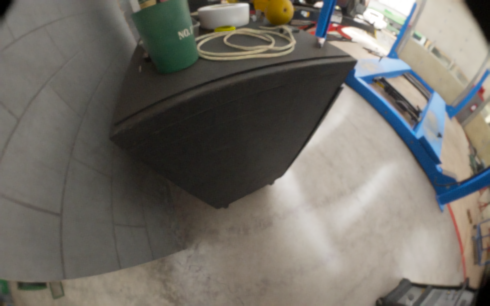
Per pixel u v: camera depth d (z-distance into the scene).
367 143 1.170
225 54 0.187
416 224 0.712
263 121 0.265
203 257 0.819
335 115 1.362
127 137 0.145
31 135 0.143
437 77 1.755
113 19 0.710
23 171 0.110
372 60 1.896
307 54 0.192
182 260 0.808
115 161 0.524
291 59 0.180
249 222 0.920
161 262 0.797
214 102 0.171
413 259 0.573
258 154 0.391
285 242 0.840
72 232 0.208
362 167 1.051
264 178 0.682
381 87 1.722
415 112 1.217
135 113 0.141
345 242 0.787
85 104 0.392
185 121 0.178
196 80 0.159
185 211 0.973
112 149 0.526
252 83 0.171
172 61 0.159
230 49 0.205
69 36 0.255
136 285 0.699
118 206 0.441
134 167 0.673
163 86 0.160
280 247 0.827
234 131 0.250
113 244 0.332
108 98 0.581
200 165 0.294
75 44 0.306
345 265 0.710
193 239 0.877
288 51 0.187
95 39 0.468
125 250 0.370
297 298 0.653
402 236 0.704
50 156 0.203
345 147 1.160
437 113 1.203
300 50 0.200
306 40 0.233
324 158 1.119
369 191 0.941
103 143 0.472
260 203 0.979
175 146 0.209
